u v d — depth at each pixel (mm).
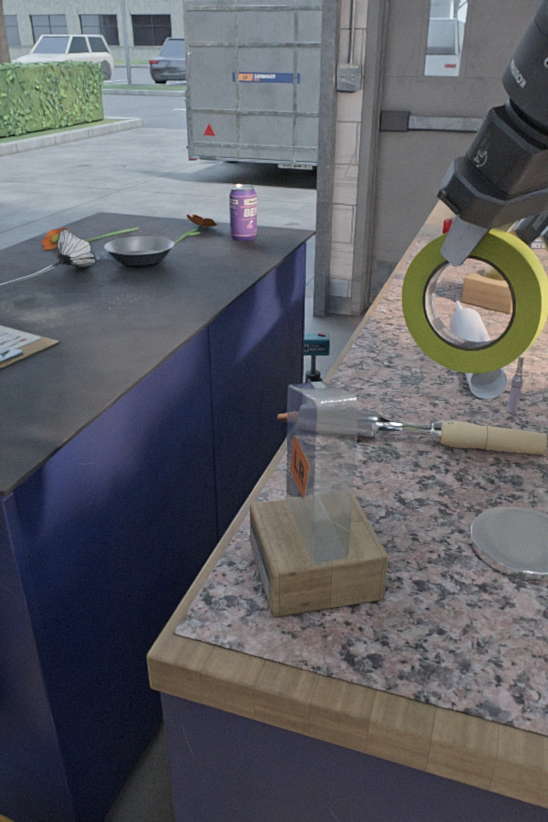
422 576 619
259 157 7013
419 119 3365
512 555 629
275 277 1573
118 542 1048
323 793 570
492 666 530
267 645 547
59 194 6804
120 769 1185
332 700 503
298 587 560
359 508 625
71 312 1220
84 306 1248
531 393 943
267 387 1647
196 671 529
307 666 529
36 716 950
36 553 848
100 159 8827
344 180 3519
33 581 851
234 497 1540
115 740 1148
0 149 8982
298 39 6398
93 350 1071
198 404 1260
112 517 1018
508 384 967
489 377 948
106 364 1024
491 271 1236
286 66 6538
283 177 7717
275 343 1652
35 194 6799
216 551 650
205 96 6912
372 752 504
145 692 1236
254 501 721
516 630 562
